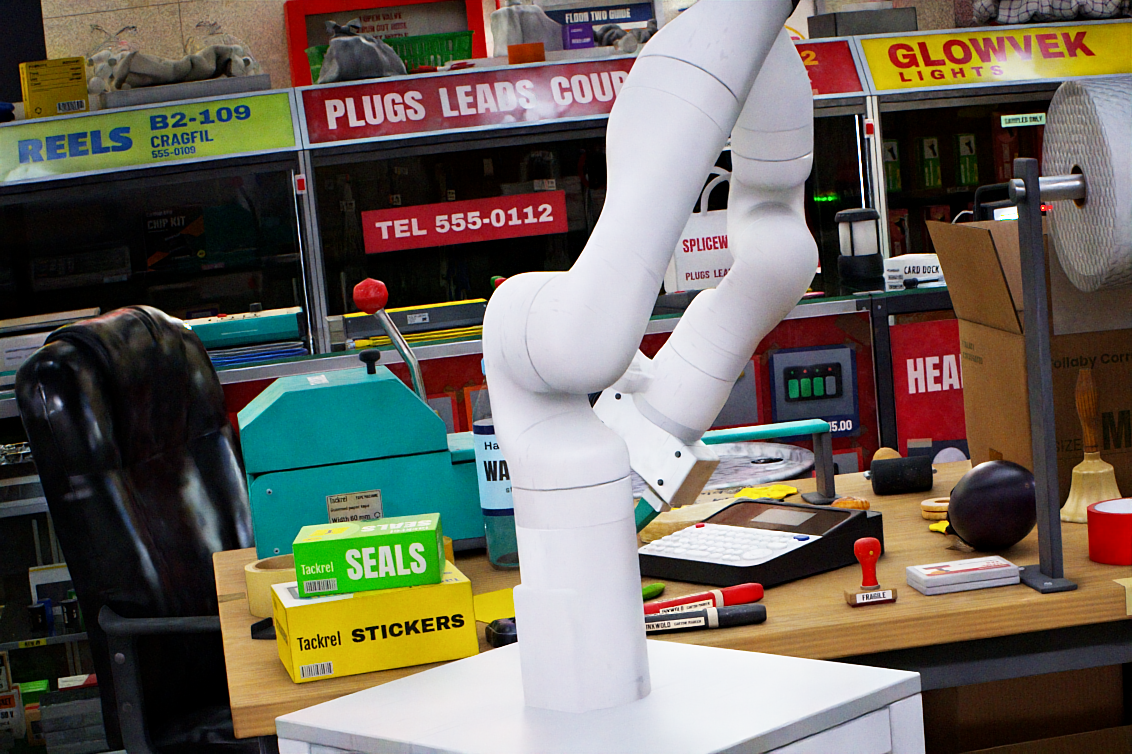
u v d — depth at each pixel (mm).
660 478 2223
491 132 5529
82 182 5369
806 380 4272
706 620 2310
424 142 5504
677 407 2195
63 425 3417
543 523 1903
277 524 2709
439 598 2267
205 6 9136
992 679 2368
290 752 1997
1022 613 2323
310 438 2694
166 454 3706
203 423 3791
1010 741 4147
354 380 2721
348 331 4268
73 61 5496
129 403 3552
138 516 3505
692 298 4258
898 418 4335
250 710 2197
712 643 2269
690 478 2214
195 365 3782
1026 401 2710
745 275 2127
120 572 3460
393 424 2709
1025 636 2365
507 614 2450
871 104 5686
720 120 1910
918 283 4312
